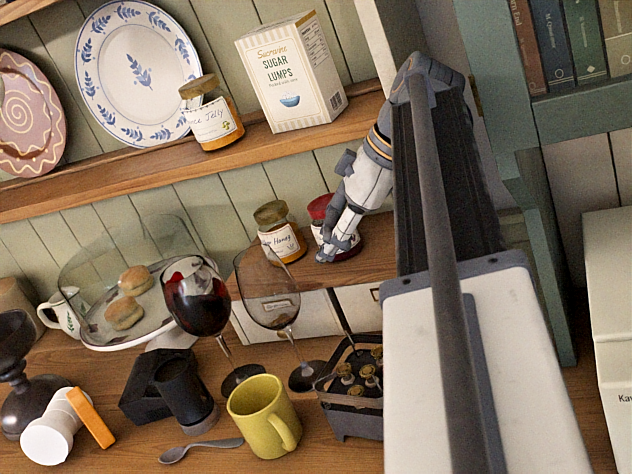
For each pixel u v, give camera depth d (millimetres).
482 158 1058
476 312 335
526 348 306
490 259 365
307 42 831
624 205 983
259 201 1174
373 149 740
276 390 885
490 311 335
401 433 292
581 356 951
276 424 800
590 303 795
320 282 987
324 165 1094
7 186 1240
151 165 1016
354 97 932
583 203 1000
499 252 368
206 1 996
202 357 1132
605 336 740
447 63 990
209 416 953
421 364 322
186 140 1061
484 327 327
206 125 923
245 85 1055
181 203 1232
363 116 843
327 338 1046
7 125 1223
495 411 281
